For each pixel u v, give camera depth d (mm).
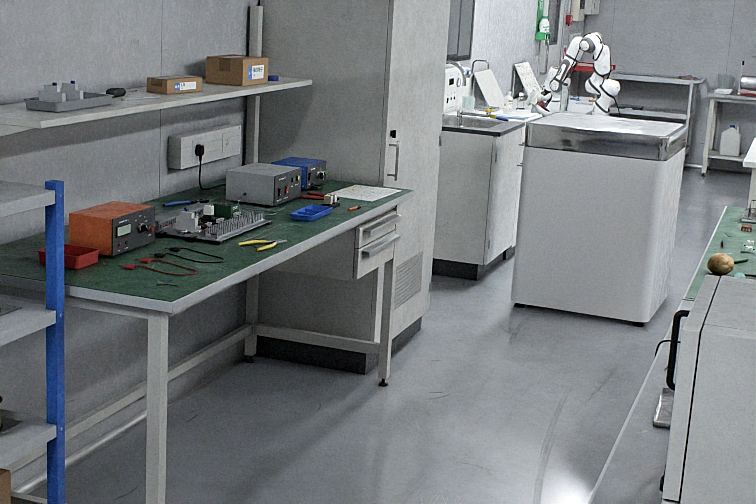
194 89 4162
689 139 11945
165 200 4401
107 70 4032
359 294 5145
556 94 10208
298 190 4569
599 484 2242
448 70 7596
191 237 3759
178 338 4763
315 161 4867
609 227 6164
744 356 1882
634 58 12048
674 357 2301
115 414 4377
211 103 4767
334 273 4585
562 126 6159
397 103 5045
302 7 4975
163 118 4426
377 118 4959
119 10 4053
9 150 3589
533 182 6271
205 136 4639
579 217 6213
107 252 3494
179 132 4553
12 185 3087
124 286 3209
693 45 11832
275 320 5308
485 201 6856
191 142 4539
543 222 6292
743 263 4165
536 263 6349
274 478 4102
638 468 2323
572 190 6200
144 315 3169
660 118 12078
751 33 11628
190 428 4498
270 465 4207
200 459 4222
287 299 5267
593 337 5982
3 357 3694
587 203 6183
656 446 2441
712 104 11341
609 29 12075
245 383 5020
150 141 4359
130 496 3897
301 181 4747
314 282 5206
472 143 6815
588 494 4125
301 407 4783
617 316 6238
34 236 3716
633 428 2533
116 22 4045
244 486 4024
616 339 5971
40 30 3655
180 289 3213
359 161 5024
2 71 3509
